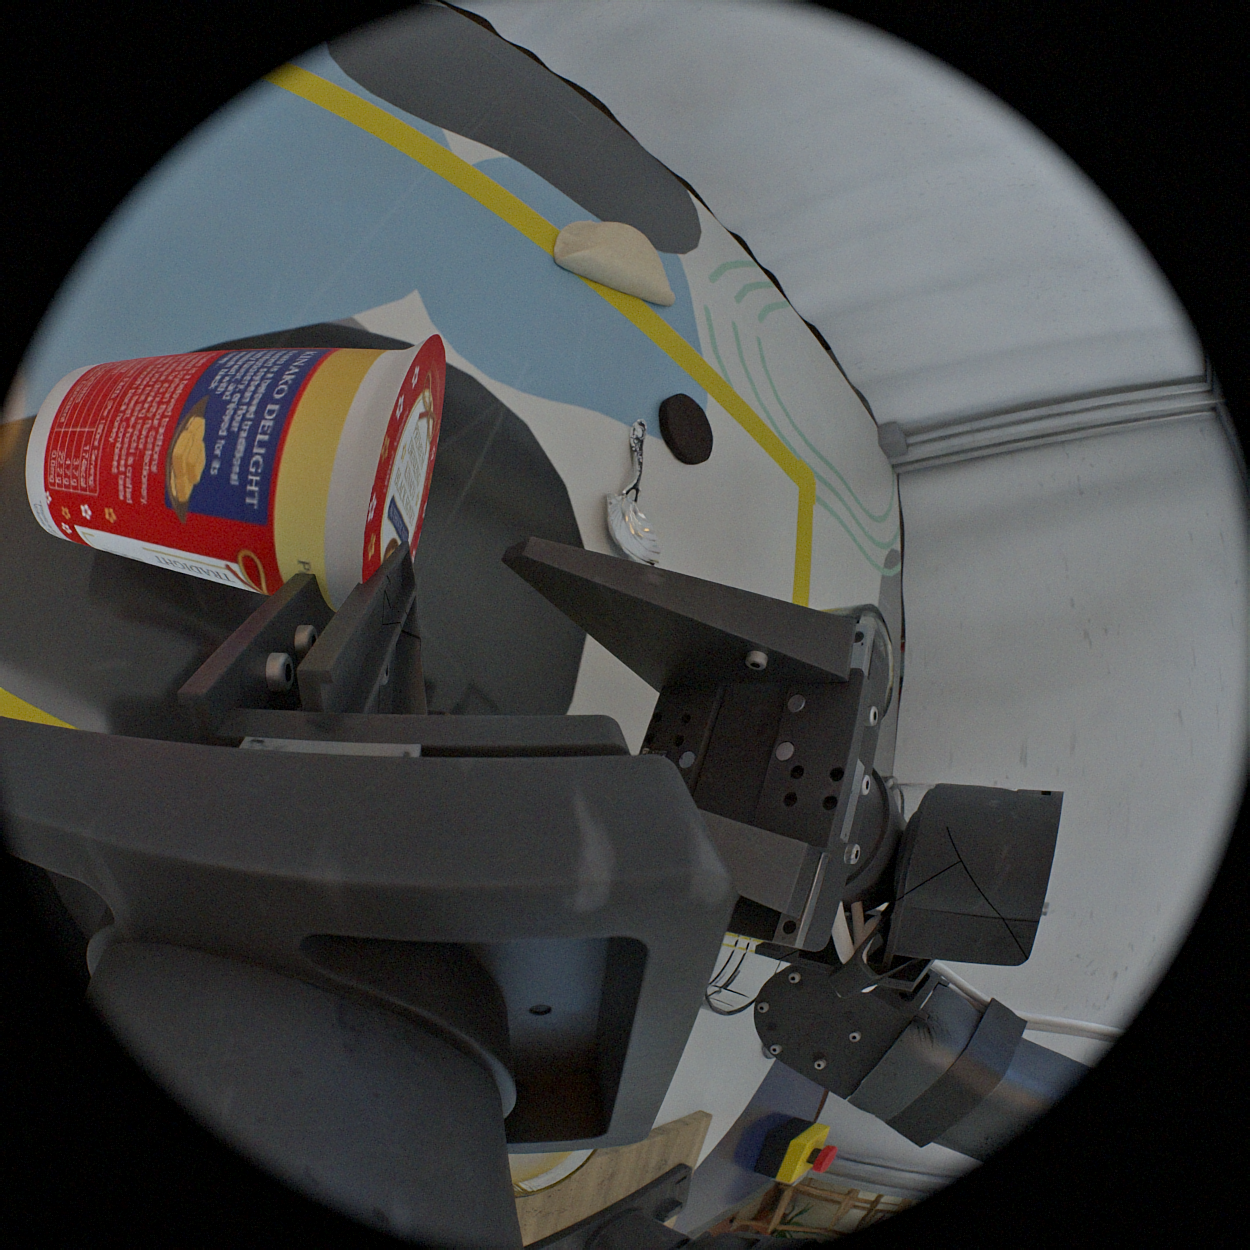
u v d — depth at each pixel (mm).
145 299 166
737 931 150
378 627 106
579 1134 65
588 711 341
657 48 352
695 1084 377
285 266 220
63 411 82
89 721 152
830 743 151
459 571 290
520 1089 73
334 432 94
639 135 456
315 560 101
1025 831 159
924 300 592
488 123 320
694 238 502
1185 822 389
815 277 608
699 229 514
